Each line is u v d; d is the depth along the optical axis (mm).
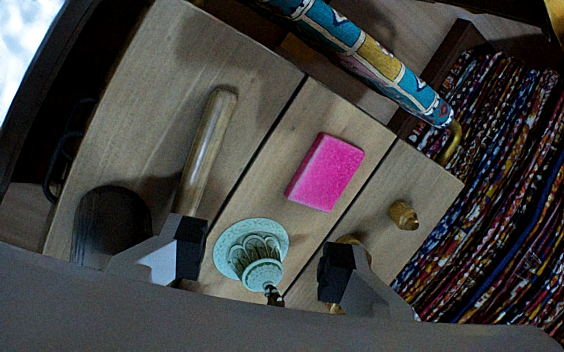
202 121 346
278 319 97
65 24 829
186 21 315
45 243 358
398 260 564
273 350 88
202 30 324
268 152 405
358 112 421
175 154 370
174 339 84
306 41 574
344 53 441
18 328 72
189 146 371
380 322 104
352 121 424
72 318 80
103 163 346
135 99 331
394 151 464
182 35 320
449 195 540
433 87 1421
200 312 93
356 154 429
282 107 387
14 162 938
